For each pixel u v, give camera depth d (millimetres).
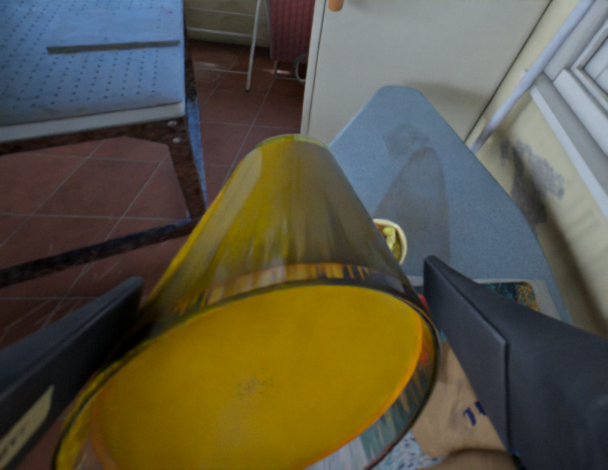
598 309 436
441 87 840
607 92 579
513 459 250
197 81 1714
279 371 90
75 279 891
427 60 779
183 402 82
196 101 1459
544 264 445
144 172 1214
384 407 101
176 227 982
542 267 441
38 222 992
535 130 669
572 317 474
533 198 626
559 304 402
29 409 55
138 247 935
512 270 430
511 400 63
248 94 1710
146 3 988
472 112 913
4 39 720
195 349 82
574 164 507
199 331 82
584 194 507
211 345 84
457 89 850
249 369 87
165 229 970
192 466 84
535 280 423
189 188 866
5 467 51
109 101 633
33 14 823
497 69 818
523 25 740
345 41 724
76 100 617
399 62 775
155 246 1007
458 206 502
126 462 78
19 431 53
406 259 416
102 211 1062
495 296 86
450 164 576
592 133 547
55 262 839
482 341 74
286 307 90
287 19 1650
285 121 1599
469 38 749
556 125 569
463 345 82
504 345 66
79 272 906
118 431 77
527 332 69
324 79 788
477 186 544
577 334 68
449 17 709
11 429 51
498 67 814
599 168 482
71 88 640
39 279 872
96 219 1037
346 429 98
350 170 522
